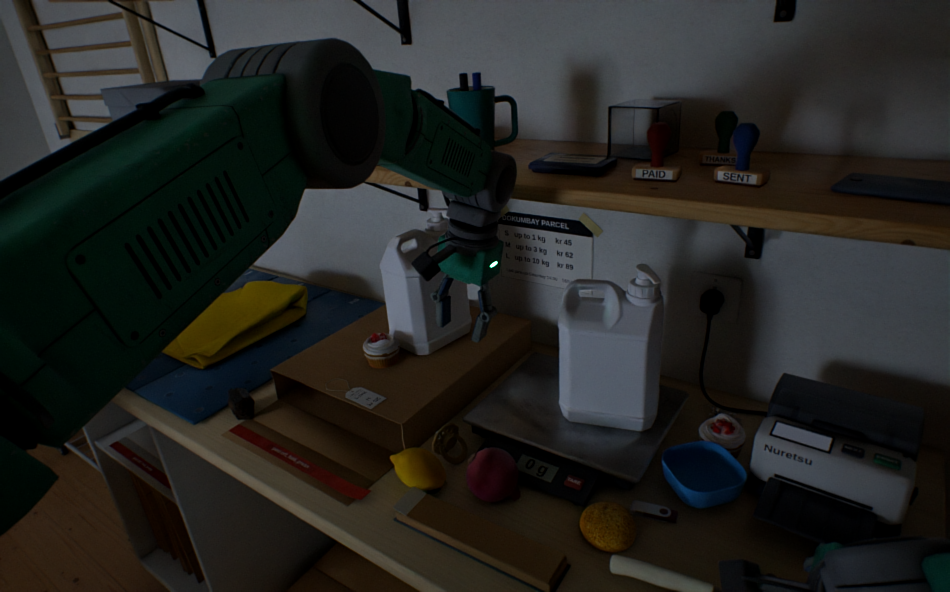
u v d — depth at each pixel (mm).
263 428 1047
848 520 714
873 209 594
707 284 989
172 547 1734
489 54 1076
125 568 1885
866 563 346
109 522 2077
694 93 897
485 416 971
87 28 1879
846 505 735
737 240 942
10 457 215
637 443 881
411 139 507
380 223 1417
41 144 2397
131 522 1713
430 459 860
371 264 1494
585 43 965
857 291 867
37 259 236
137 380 1217
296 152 372
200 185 304
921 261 807
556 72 1014
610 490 852
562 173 817
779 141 853
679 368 1091
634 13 903
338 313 1444
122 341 272
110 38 1820
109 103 1411
